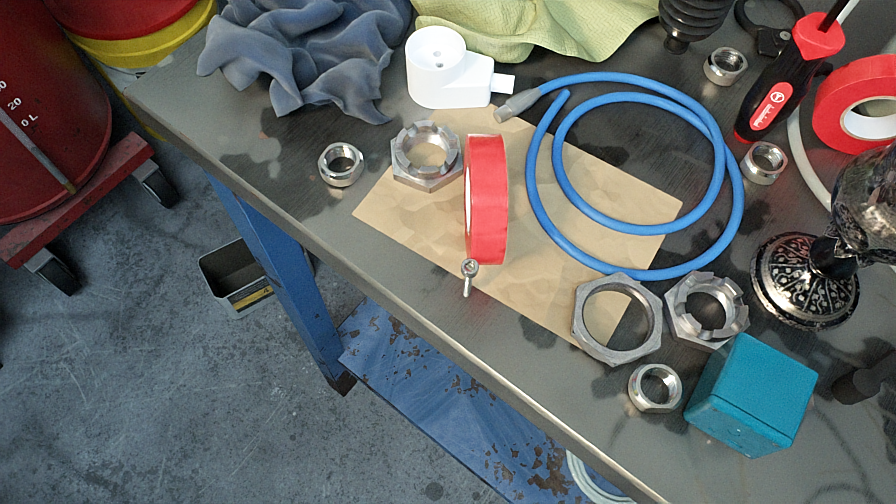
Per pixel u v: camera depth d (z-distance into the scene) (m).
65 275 1.250
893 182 0.292
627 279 0.388
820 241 0.372
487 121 0.454
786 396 0.328
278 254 0.693
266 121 0.451
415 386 1.057
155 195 1.353
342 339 1.088
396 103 0.460
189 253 1.370
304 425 1.220
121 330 1.292
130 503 1.152
